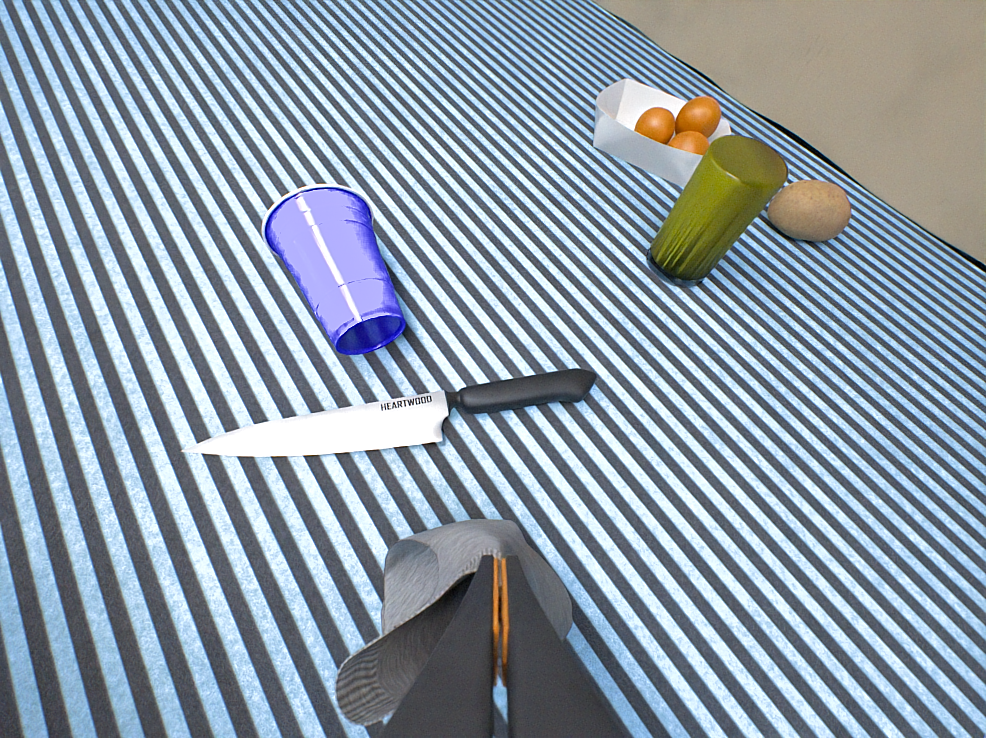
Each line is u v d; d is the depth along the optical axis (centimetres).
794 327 43.0
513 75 59.8
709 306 43.1
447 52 60.7
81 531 27.4
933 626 30.6
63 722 23.0
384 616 26.2
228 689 24.5
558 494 32.1
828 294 45.9
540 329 39.2
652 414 36.3
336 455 31.6
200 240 39.6
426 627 17.6
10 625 24.7
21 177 40.8
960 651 30.0
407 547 26.7
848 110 54.8
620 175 51.7
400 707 7.2
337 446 31.3
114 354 33.3
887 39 49.2
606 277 43.3
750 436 36.4
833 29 52.2
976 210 49.3
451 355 36.8
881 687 28.4
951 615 31.2
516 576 11.0
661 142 51.6
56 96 46.8
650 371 38.4
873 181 55.4
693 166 49.0
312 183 44.9
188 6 58.6
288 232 31.8
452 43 62.1
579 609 28.5
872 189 55.8
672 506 32.7
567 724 6.9
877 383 40.8
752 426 36.9
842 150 57.1
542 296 41.2
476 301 39.9
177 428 31.2
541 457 33.3
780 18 55.0
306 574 27.7
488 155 50.6
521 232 45.0
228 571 27.2
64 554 26.7
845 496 34.7
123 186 41.7
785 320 43.3
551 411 35.3
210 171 44.0
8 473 28.5
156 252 38.4
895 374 41.6
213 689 24.4
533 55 63.1
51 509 27.8
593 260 44.3
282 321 36.5
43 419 30.4
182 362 33.7
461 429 33.7
